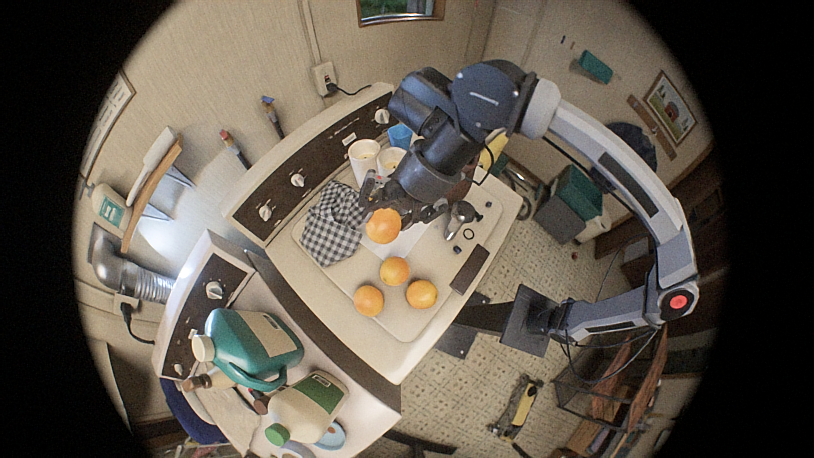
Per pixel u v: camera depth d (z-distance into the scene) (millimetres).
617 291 1276
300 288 452
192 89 153
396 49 568
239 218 383
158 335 200
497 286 1358
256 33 179
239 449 212
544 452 701
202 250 311
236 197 362
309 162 478
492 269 1405
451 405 1039
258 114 387
